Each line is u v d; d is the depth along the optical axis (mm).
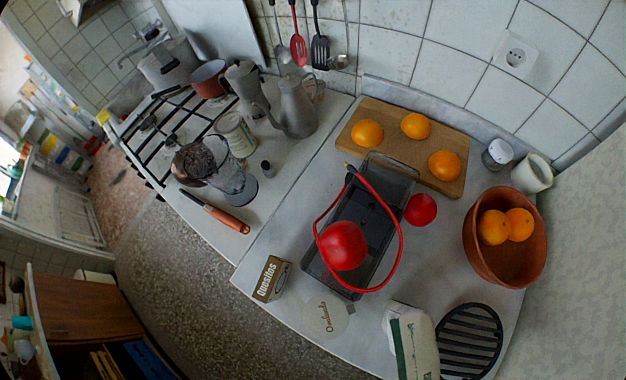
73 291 610
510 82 264
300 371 859
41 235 580
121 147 625
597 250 123
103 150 2010
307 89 485
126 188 1592
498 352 195
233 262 359
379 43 377
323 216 343
